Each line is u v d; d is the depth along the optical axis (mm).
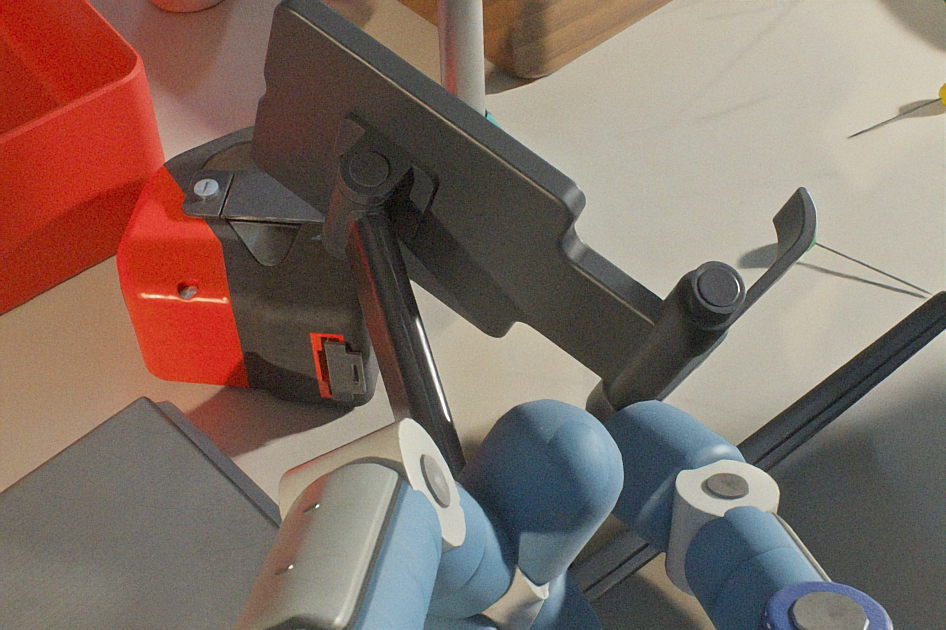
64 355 375
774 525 218
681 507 224
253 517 297
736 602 207
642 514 233
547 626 216
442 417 290
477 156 292
